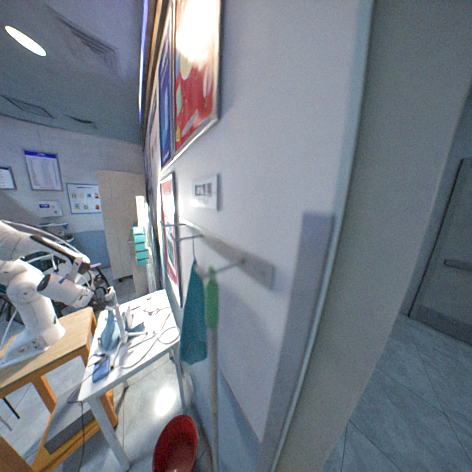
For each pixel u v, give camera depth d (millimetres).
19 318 1375
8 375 460
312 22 123
